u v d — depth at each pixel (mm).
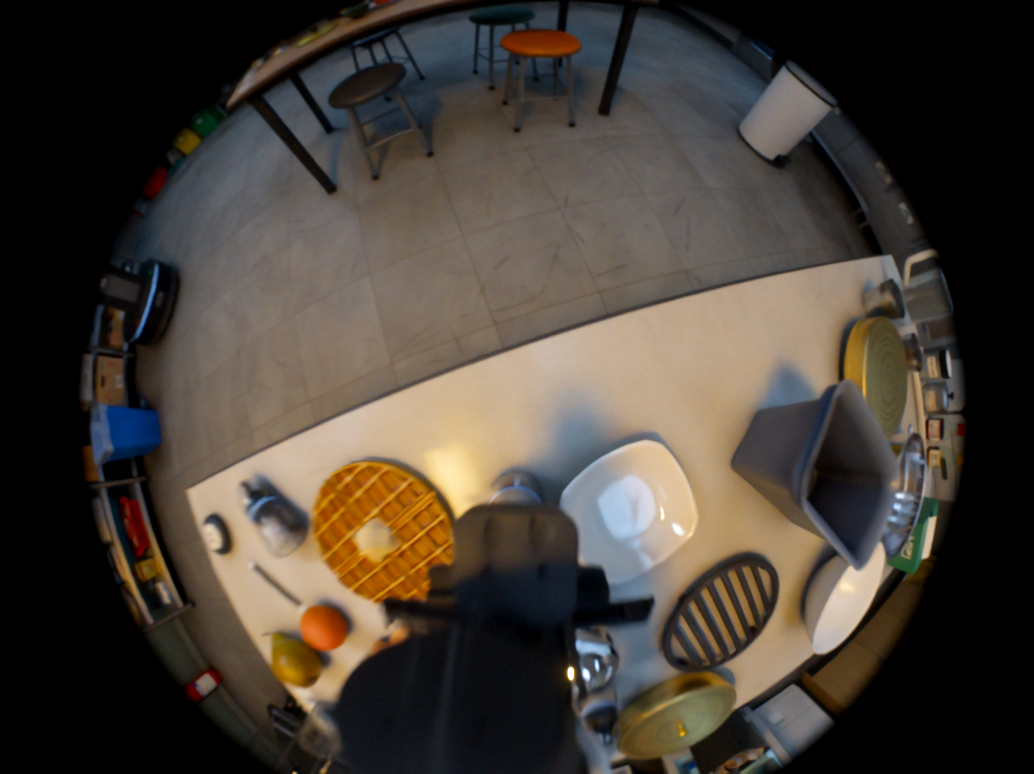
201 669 966
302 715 1047
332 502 302
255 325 1083
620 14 1130
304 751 755
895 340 249
